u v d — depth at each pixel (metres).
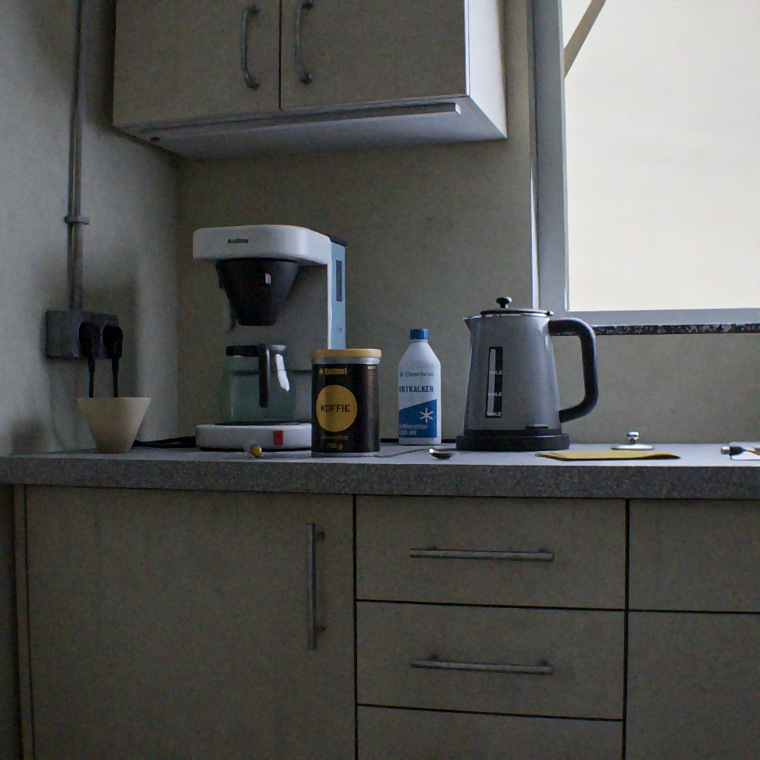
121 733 1.604
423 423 1.943
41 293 1.773
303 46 1.805
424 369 1.944
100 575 1.616
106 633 1.612
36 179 1.757
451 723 1.464
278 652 1.535
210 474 1.523
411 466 1.443
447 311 2.073
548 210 2.092
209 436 1.782
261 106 1.824
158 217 2.155
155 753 1.588
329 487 1.474
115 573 1.609
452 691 1.464
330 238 1.917
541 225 2.096
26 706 1.652
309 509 1.524
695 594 1.377
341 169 2.136
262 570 1.543
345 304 2.129
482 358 1.772
